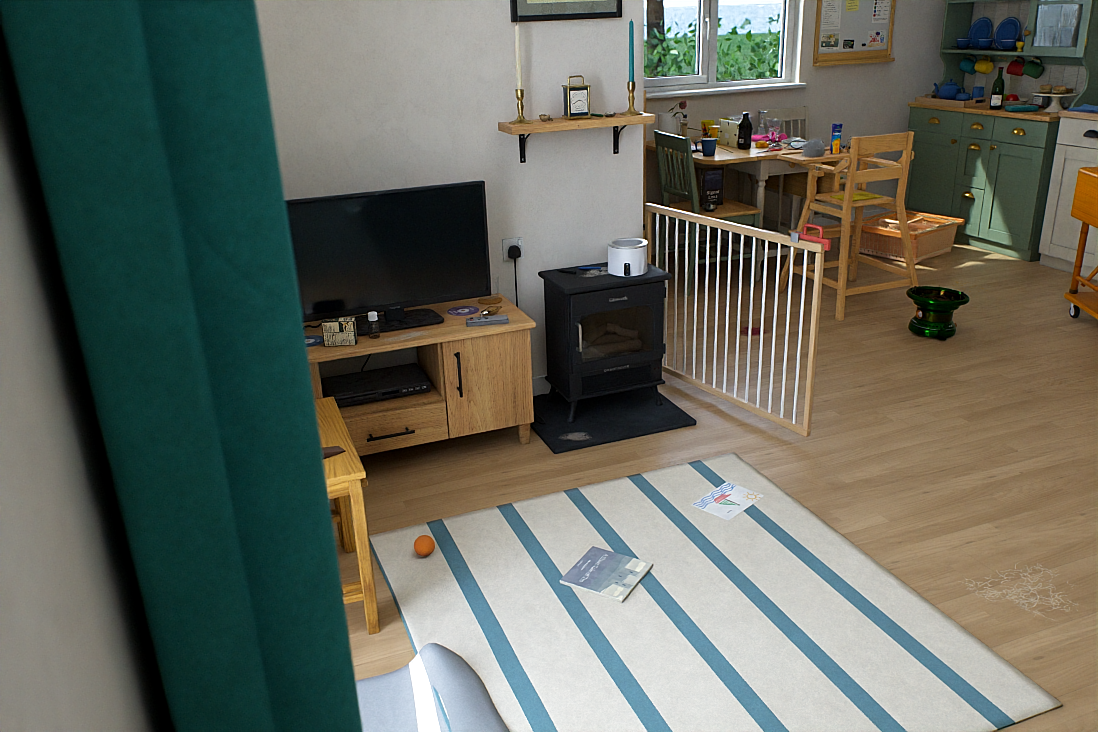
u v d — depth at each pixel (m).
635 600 2.508
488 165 3.442
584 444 3.390
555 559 2.708
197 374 0.661
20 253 0.588
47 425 0.580
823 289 5.141
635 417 3.587
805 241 3.131
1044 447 3.272
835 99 6.124
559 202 3.596
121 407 0.660
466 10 3.226
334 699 0.863
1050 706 2.081
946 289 4.443
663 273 3.480
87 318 0.636
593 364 3.488
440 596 2.557
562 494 3.068
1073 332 4.355
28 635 0.452
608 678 2.220
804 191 5.483
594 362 3.487
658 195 5.880
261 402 0.737
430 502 3.061
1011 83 5.884
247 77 0.662
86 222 0.612
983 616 2.399
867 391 3.792
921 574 2.582
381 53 3.171
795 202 5.687
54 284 0.690
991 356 4.106
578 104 3.378
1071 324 4.460
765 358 4.182
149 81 0.591
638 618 2.433
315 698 0.849
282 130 3.136
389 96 3.228
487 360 3.234
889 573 2.582
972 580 2.547
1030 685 2.146
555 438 3.438
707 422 3.567
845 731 2.033
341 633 0.850
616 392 3.579
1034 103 5.633
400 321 3.253
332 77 3.138
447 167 3.387
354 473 2.234
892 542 2.738
